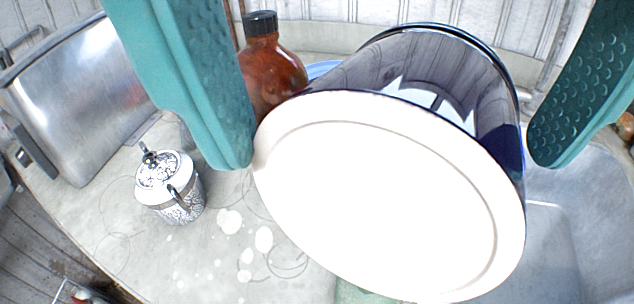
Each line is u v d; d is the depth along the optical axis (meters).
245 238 0.276
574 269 0.356
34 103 0.209
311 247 0.099
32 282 0.498
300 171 0.073
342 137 0.057
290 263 0.254
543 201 0.491
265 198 0.093
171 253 0.257
